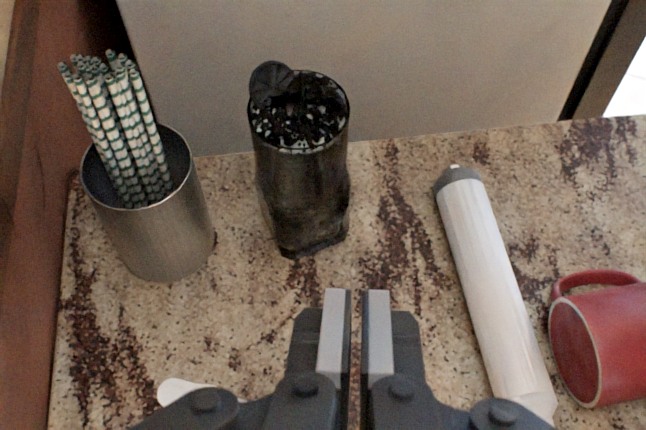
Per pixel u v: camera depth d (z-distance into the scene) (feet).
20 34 1.789
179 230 1.717
